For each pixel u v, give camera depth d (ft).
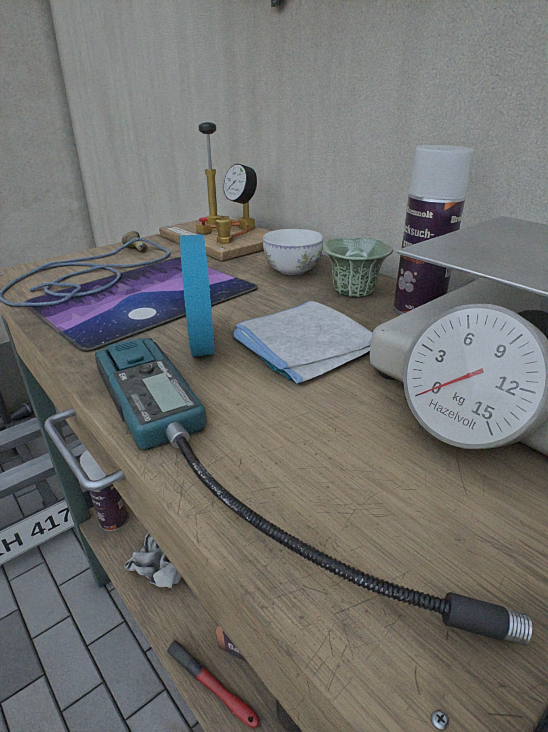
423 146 1.691
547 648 0.773
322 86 2.370
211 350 1.539
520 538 0.973
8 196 5.014
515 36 1.630
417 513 1.039
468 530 0.995
